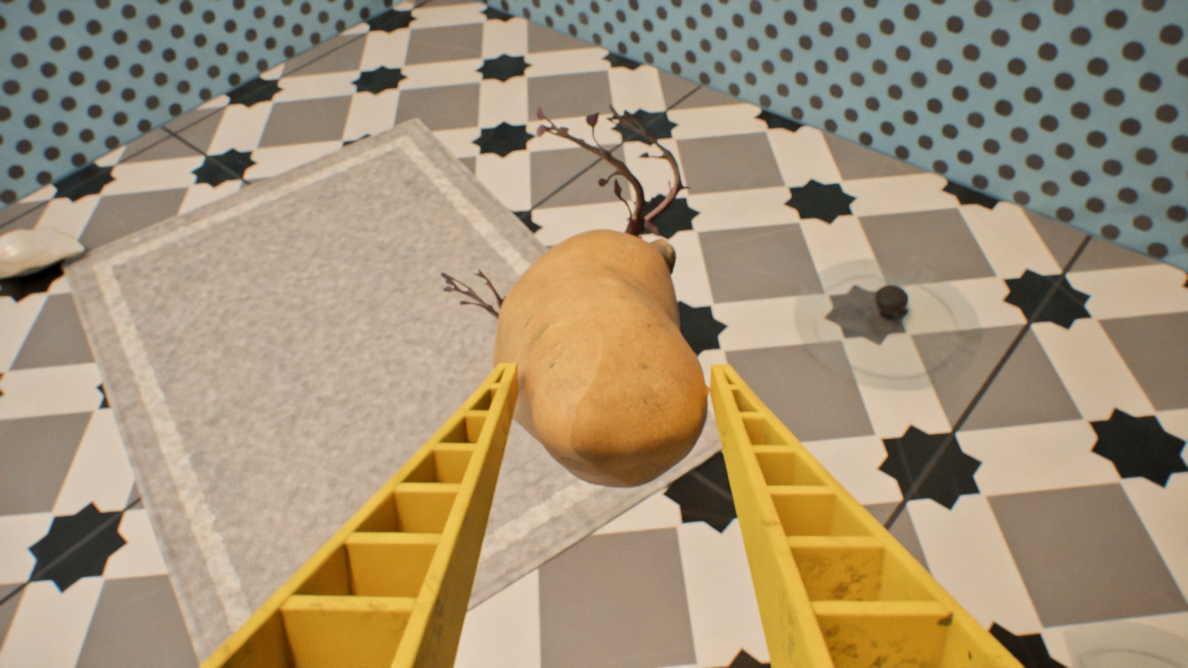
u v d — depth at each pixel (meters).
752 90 0.993
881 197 0.875
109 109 0.999
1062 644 0.551
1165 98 0.700
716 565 0.606
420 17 1.215
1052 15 0.721
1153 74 0.695
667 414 0.166
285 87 1.104
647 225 0.264
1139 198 0.764
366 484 0.667
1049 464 0.645
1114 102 0.729
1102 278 0.777
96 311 0.825
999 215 0.845
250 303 0.818
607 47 1.111
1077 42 0.721
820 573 0.114
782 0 0.893
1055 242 0.813
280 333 0.788
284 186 0.946
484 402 0.168
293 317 0.801
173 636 0.593
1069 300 0.760
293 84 1.108
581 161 0.950
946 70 0.817
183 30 1.023
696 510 0.638
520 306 0.210
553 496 0.649
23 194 0.967
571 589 0.600
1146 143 0.732
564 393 0.162
